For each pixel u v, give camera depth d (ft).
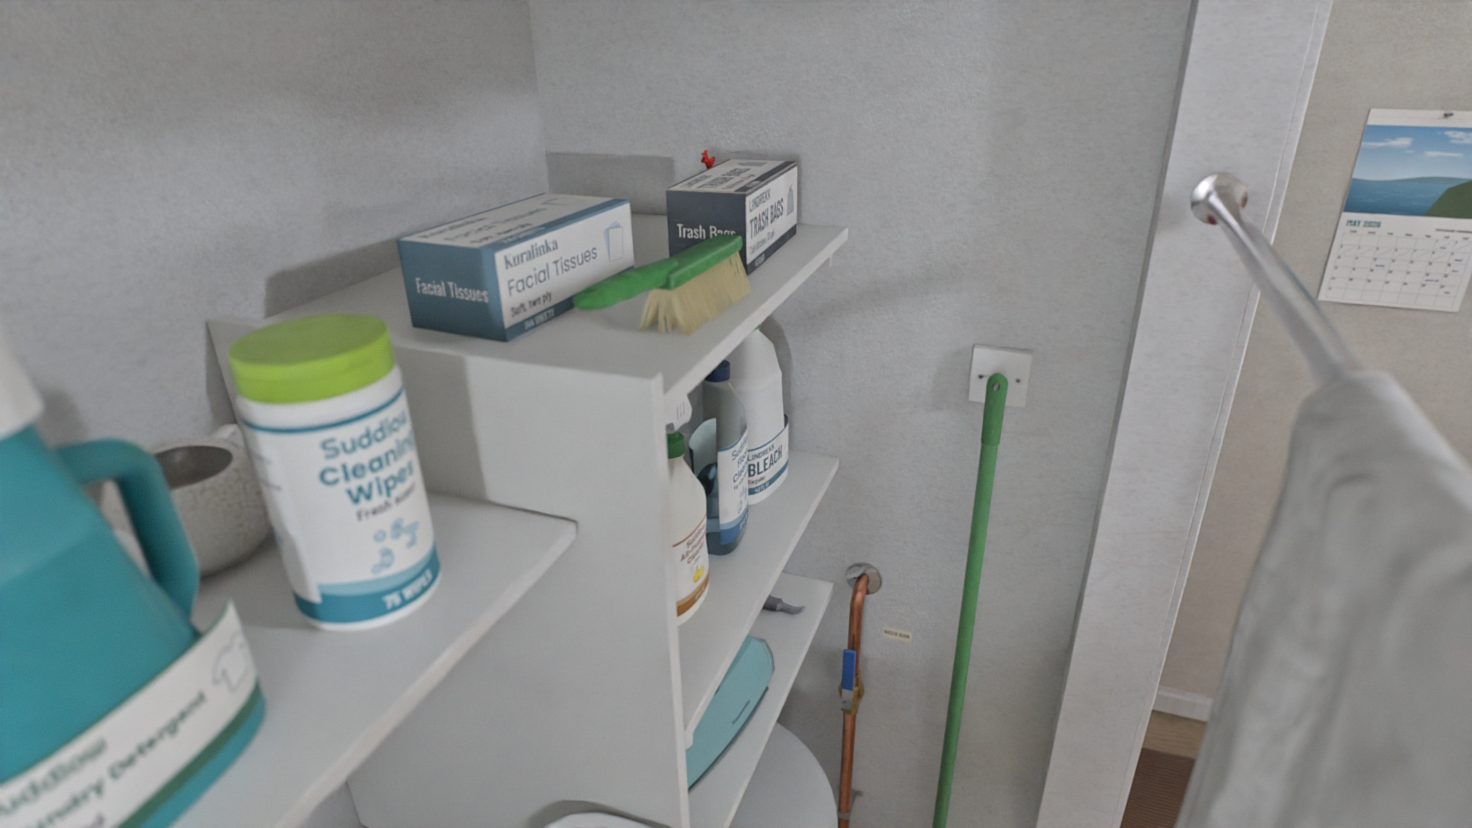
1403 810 0.918
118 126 2.299
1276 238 6.390
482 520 2.386
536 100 4.101
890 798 5.195
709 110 3.832
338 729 1.686
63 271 2.221
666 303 2.572
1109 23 3.128
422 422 2.454
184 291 2.549
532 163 4.145
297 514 1.811
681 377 2.276
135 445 1.478
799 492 4.018
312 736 1.670
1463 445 6.488
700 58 3.749
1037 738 4.600
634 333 2.599
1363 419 1.289
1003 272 3.650
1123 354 3.604
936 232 3.685
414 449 1.970
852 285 3.927
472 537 2.309
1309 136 6.047
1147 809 7.343
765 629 4.325
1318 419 1.387
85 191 2.244
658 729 2.630
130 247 2.377
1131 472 3.569
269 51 2.702
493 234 2.591
